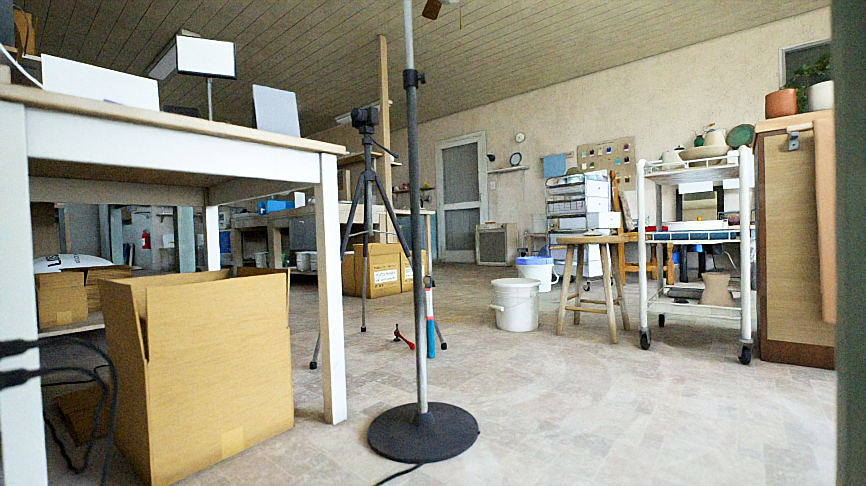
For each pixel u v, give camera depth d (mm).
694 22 3644
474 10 3343
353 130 4004
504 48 4060
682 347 1505
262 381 915
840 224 394
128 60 3998
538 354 1488
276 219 3871
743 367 1269
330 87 4952
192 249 1881
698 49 4058
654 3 3315
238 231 4688
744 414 955
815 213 1222
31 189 1125
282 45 3827
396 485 735
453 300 2762
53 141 592
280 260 3965
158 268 6741
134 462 806
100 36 3511
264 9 3212
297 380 1301
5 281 543
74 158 611
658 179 1558
